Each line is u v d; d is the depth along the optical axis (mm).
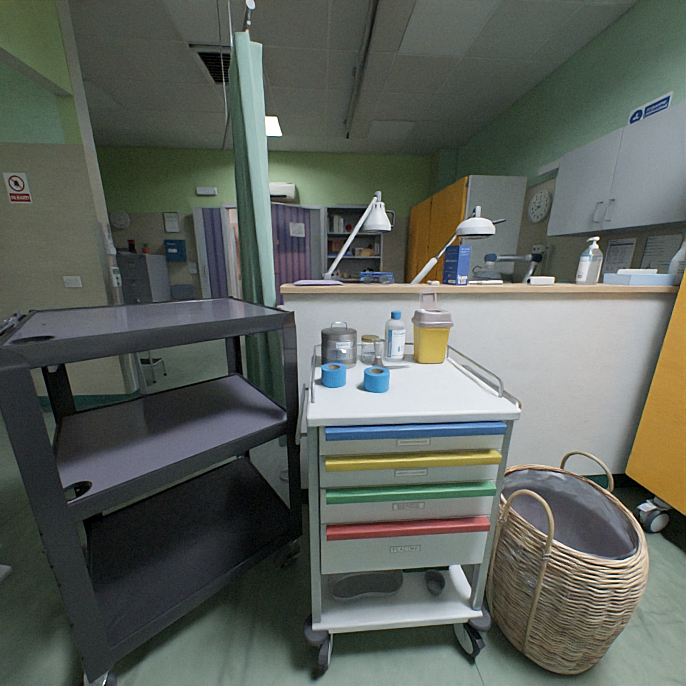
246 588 1108
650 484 1335
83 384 2448
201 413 1069
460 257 1233
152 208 4843
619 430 1507
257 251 1336
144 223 4890
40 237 2147
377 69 2744
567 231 2253
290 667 892
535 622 844
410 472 738
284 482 1641
